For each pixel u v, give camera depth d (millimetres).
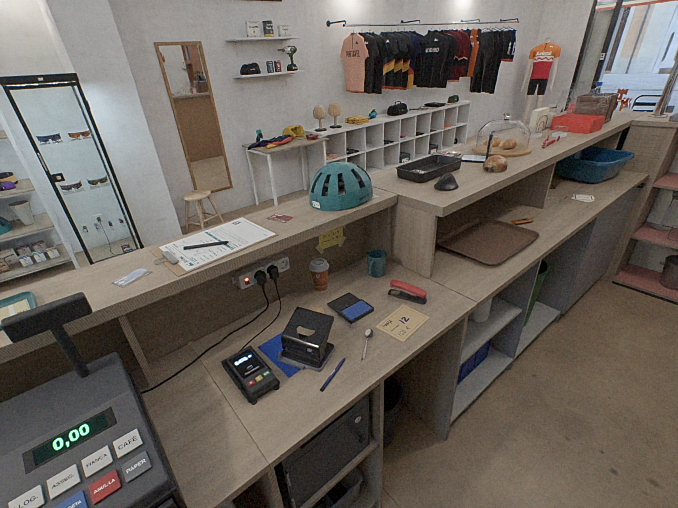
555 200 2054
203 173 4109
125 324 920
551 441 1691
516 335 1941
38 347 787
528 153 1768
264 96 4263
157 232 3607
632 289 2649
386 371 1030
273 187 4125
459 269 1479
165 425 920
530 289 1778
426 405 1732
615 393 1899
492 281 1391
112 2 3115
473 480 1558
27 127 2427
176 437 889
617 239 2567
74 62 2767
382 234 1525
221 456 839
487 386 1976
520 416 1809
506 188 2075
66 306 747
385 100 5525
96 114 2961
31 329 723
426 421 1783
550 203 2021
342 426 1071
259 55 4057
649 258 2778
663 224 2640
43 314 727
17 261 3286
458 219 1908
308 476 1047
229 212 4484
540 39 7632
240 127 4210
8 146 3138
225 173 4277
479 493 1513
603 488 1510
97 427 726
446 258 1562
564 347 2196
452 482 1556
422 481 1565
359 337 1159
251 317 1283
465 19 6027
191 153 3946
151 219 3526
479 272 1451
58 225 3183
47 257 3365
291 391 988
